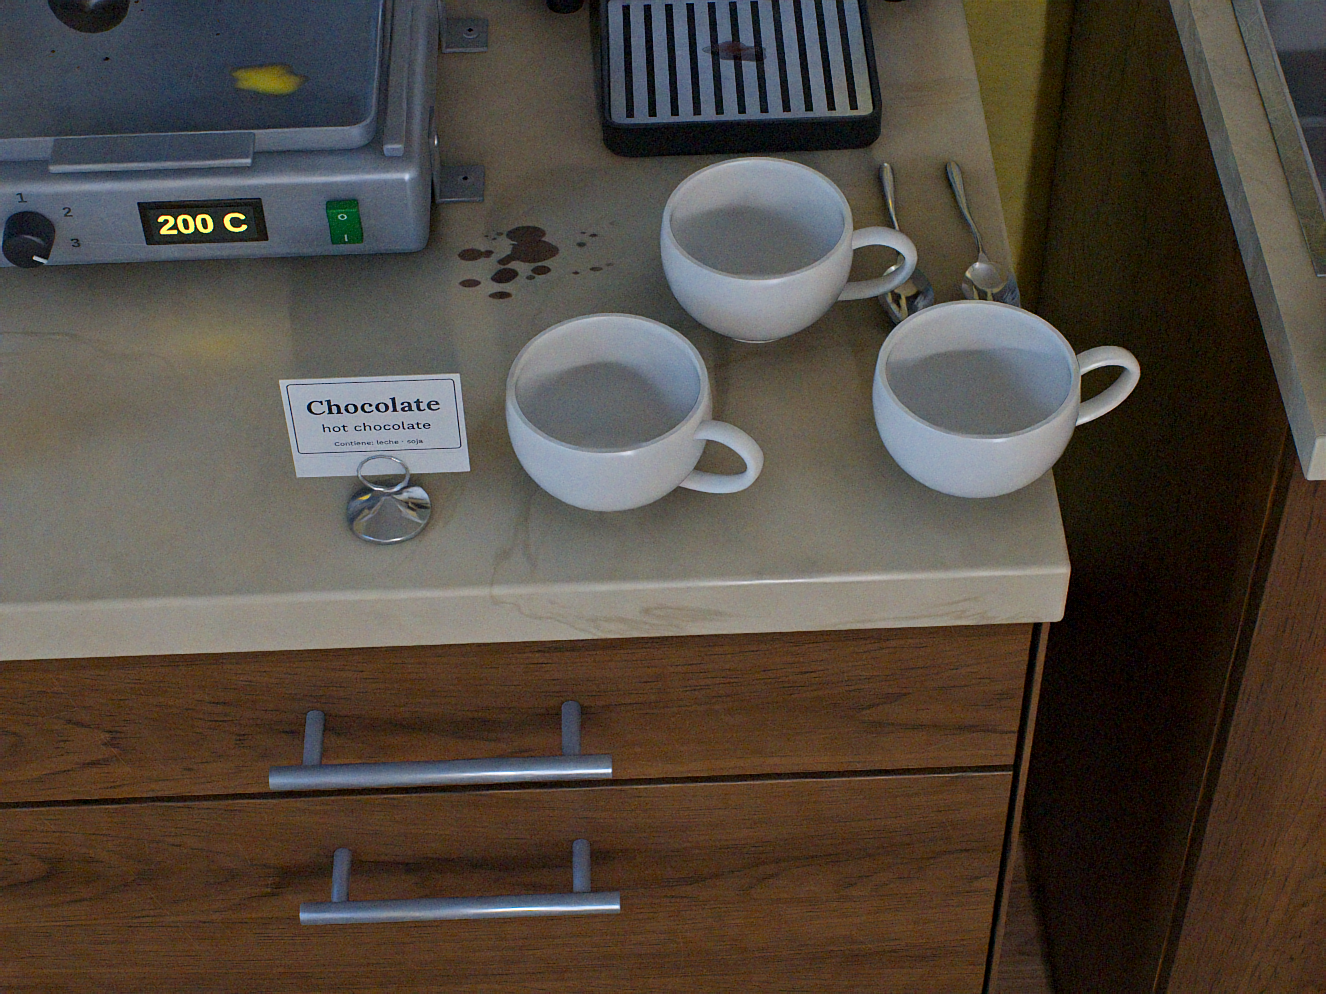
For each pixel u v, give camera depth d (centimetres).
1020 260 195.2
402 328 125.4
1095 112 168.4
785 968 143.5
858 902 138.7
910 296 126.0
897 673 123.7
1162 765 154.1
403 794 130.0
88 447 120.2
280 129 122.8
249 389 122.7
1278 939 152.3
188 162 121.3
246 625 114.8
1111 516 167.9
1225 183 132.3
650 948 141.5
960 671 123.8
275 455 119.6
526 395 116.9
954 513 116.2
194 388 122.8
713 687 124.1
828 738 127.5
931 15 142.2
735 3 139.8
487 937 140.1
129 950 139.9
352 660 121.6
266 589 113.8
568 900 130.6
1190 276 141.4
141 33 130.7
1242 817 142.7
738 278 118.3
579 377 118.8
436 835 132.7
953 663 123.3
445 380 110.5
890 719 126.5
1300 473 121.4
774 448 119.2
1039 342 116.8
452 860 134.4
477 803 130.7
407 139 124.6
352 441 113.2
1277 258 124.7
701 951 141.9
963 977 144.8
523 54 140.5
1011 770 130.3
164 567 114.8
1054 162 188.0
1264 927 151.3
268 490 118.0
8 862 133.3
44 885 135.0
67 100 127.0
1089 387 174.4
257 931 138.9
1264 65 135.0
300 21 131.1
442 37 139.8
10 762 126.8
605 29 137.9
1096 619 174.9
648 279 127.5
